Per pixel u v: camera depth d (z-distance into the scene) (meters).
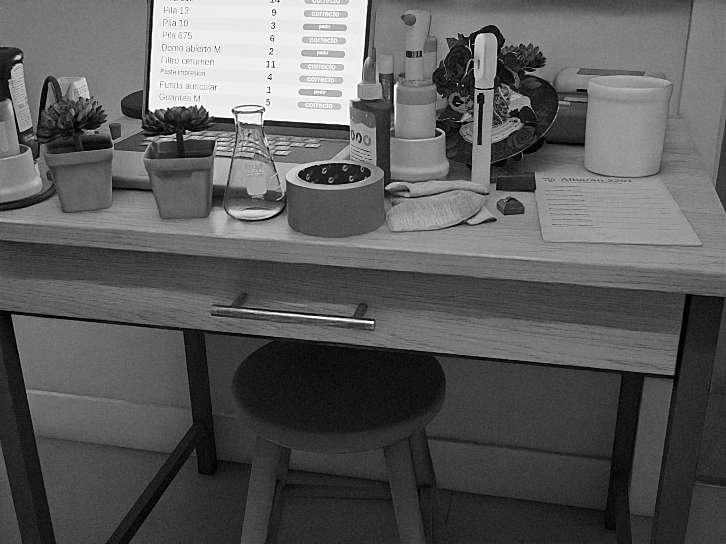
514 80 0.968
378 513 1.599
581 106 1.135
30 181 0.959
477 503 1.621
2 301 0.982
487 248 0.819
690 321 0.812
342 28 1.119
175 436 1.759
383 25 1.353
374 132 0.929
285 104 1.150
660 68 1.286
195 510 1.615
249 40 1.157
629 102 0.973
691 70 1.265
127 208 0.941
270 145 1.104
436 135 1.029
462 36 0.963
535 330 0.846
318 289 0.883
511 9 1.301
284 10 1.140
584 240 0.828
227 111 1.174
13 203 0.940
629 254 0.801
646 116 0.979
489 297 0.843
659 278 0.776
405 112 0.977
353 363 1.213
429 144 0.980
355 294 0.875
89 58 1.488
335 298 0.882
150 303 0.937
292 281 0.886
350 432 1.053
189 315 0.931
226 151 1.086
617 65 1.298
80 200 0.928
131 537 1.396
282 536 1.546
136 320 0.950
